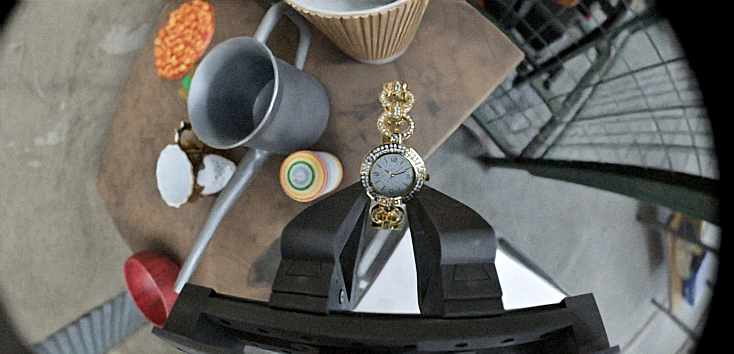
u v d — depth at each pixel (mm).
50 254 336
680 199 79
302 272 75
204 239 185
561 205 793
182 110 264
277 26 211
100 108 292
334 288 76
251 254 283
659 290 590
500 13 327
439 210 84
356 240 117
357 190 115
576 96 460
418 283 106
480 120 581
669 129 411
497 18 347
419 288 103
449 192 928
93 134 313
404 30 128
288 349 81
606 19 117
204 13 217
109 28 195
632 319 706
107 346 963
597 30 141
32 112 152
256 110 235
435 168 921
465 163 884
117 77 281
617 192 216
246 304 74
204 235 185
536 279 330
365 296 418
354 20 102
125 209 347
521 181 832
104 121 321
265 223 267
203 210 288
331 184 202
